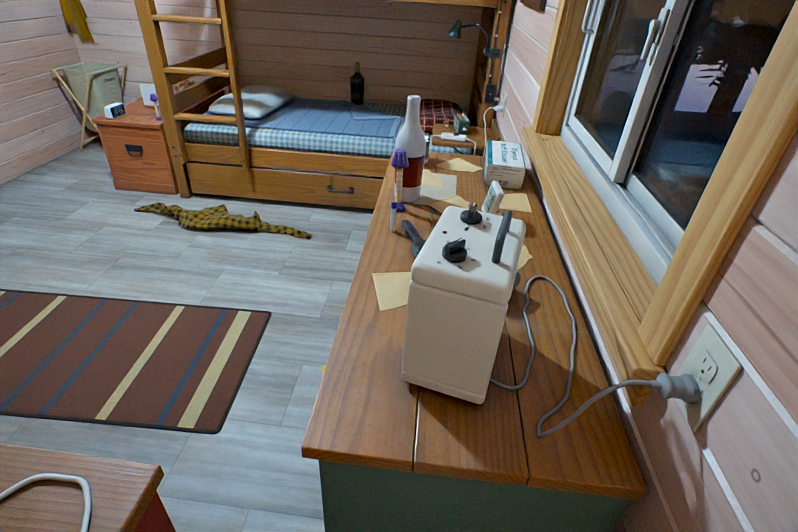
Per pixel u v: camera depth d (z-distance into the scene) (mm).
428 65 3437
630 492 586
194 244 2600
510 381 728
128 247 2539
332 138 2802
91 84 3413
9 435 1529
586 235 908
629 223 898
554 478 590
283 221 2877
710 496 493
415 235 1071
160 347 1902
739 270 484
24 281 2235
